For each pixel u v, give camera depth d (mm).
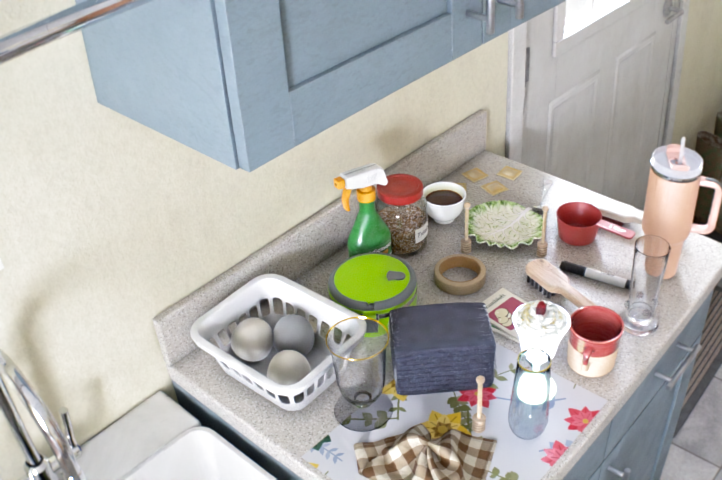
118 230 1198
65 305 1169
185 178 1262
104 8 742
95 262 1185
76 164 1098
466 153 1820
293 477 1232
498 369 1316
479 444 1191
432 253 1575
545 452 1171
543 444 1184
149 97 976
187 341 1366
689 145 3132
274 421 1251
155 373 1364
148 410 1336
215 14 811
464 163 1830
